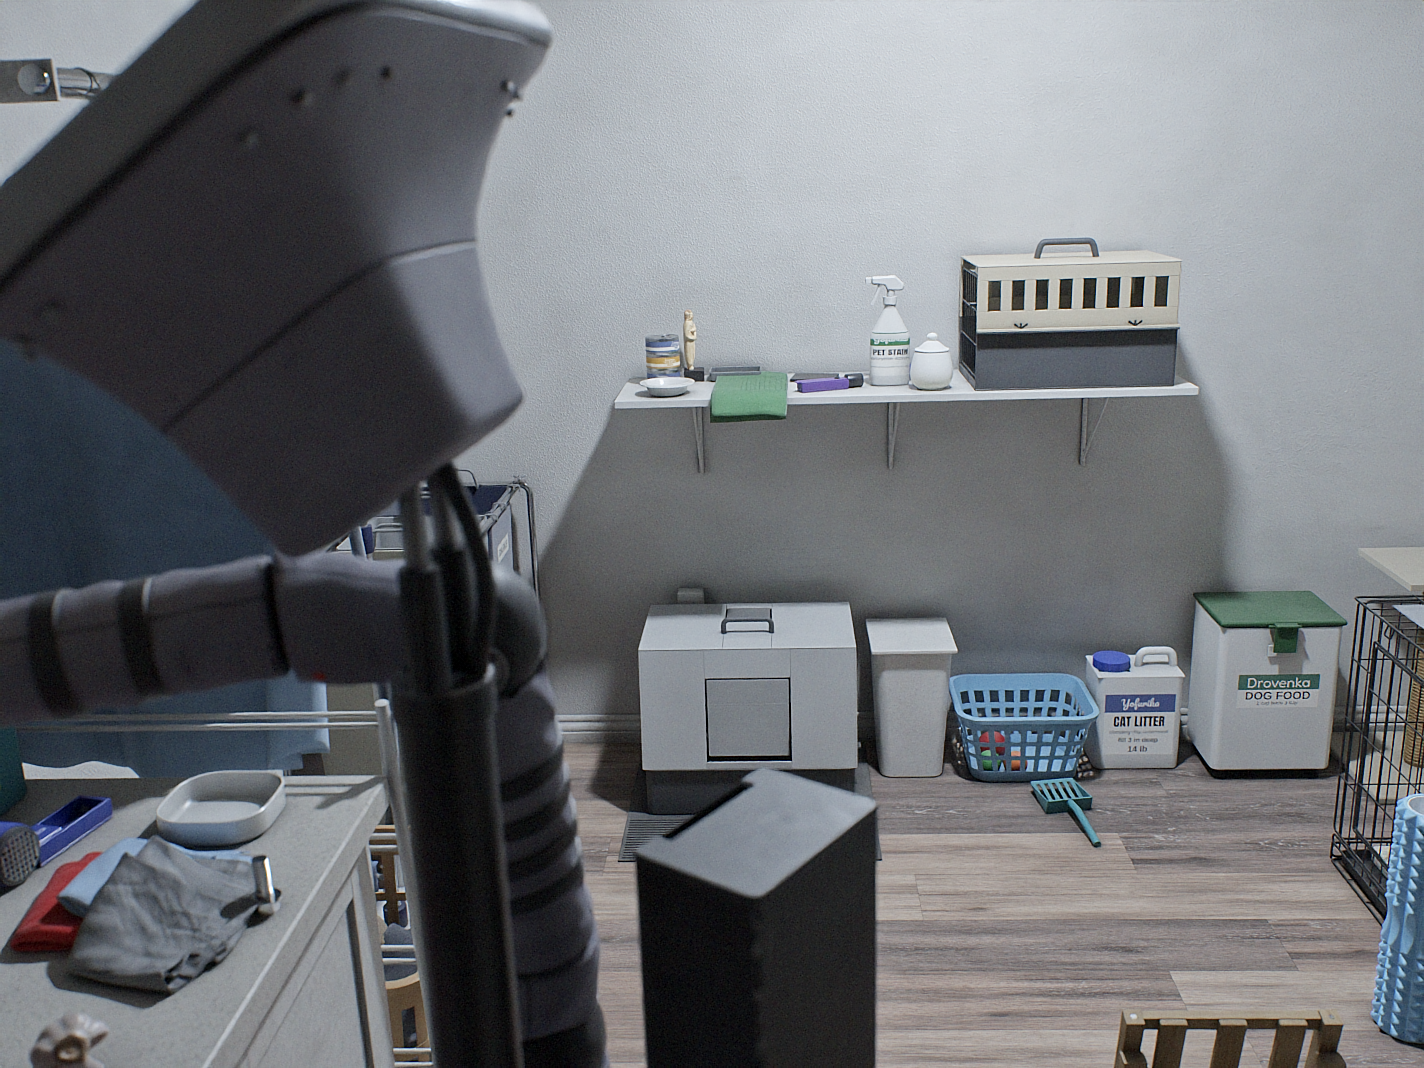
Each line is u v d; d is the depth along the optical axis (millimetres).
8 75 1400
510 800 850
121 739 1724
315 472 636
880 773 3493
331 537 658
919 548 3538
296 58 503
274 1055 1277
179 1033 1086
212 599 764
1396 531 3465
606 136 3278
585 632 3650
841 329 3385
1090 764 3503
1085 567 3532
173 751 1687
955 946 2732
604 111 3262
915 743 3429
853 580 3572
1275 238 3273
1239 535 3488
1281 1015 1576
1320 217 3254
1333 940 2709
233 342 599
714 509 3534
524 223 3347
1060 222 3286
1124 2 3138
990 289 3304
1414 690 3349
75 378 1562
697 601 3556
